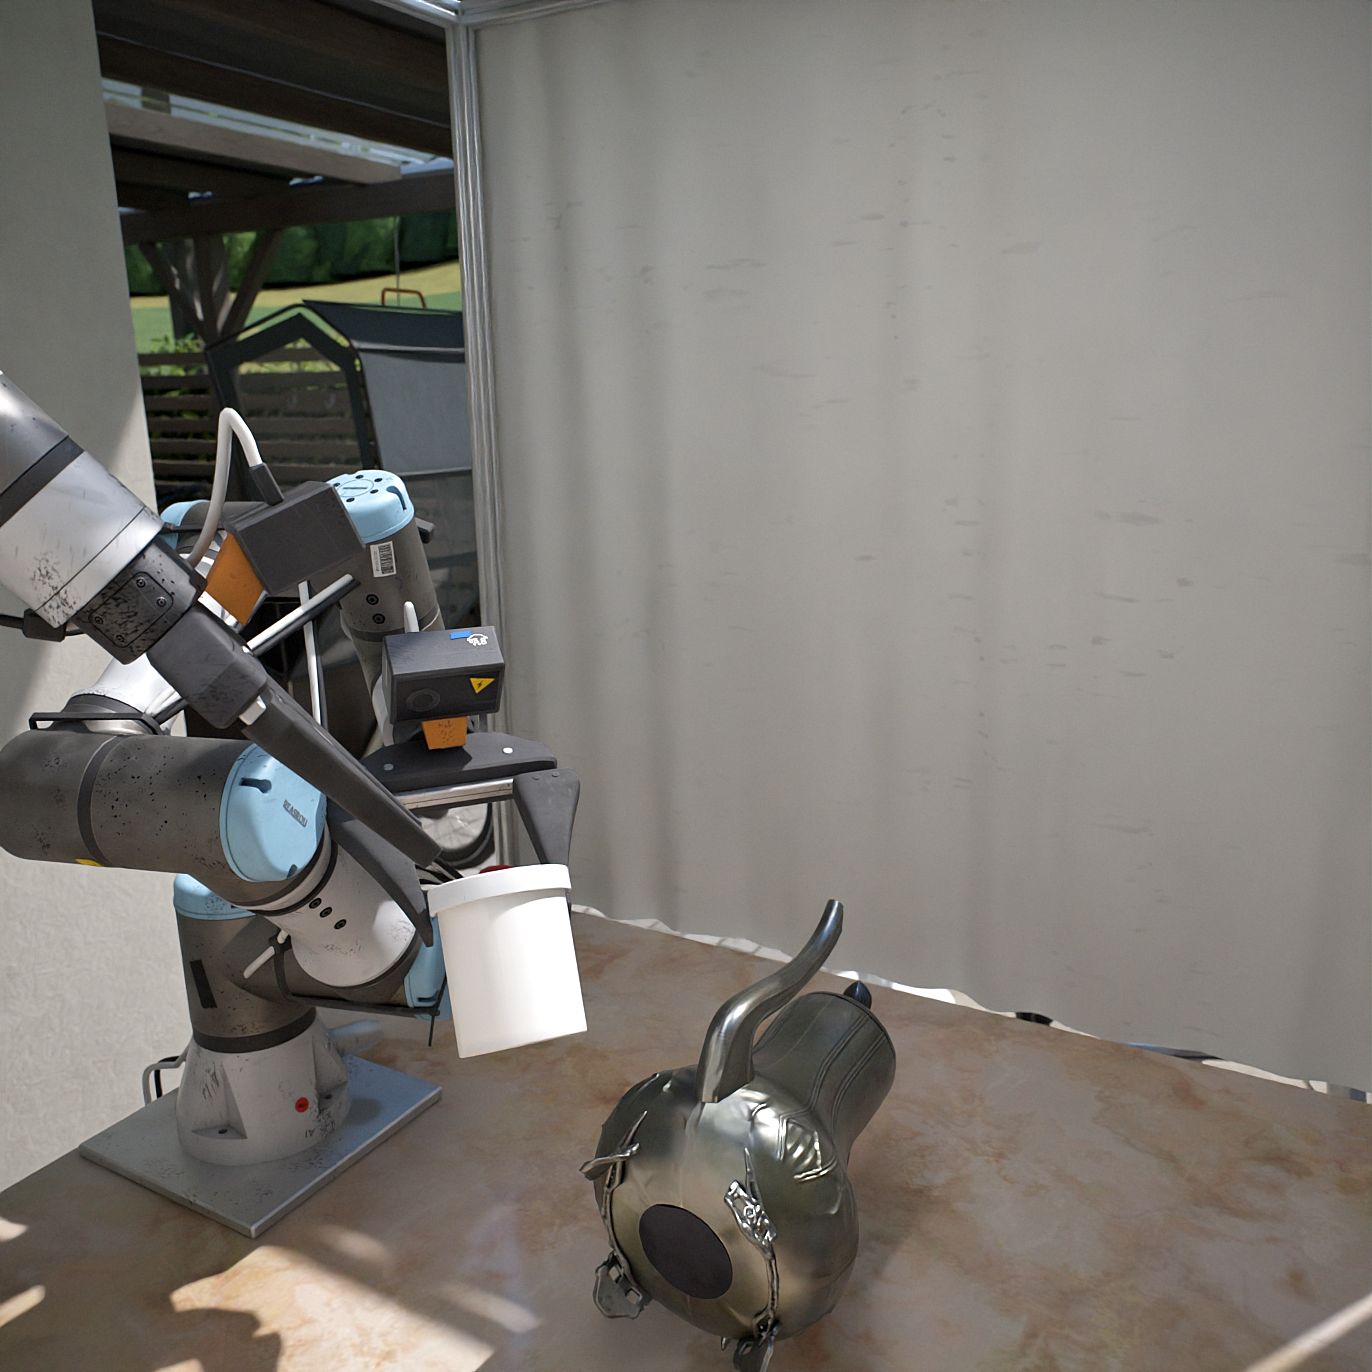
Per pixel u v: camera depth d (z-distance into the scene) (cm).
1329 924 93.4
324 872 70.6
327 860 70.7
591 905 131.4
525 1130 91.9
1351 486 85.6
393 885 63.6
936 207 95.7
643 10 104.3
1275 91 82.9
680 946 122.0
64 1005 146.8
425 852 56.3
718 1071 63.6
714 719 118.2
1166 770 96.7
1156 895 99.3
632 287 111.5
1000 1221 81.1
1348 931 93.3
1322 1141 89.0
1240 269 86.5
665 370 111.0
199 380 632.0
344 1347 71.1
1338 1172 85.5
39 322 134.7
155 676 70.9
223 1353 70.8
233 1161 86.3
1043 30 88.9
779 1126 63.0
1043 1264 77.0
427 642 68.7
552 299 116.3
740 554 112.8
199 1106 86.6
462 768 71.4
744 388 108.5
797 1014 77.1
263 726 48.7
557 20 108.5
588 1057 101.8
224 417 50.4
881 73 95.8
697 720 118.8
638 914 128.3
